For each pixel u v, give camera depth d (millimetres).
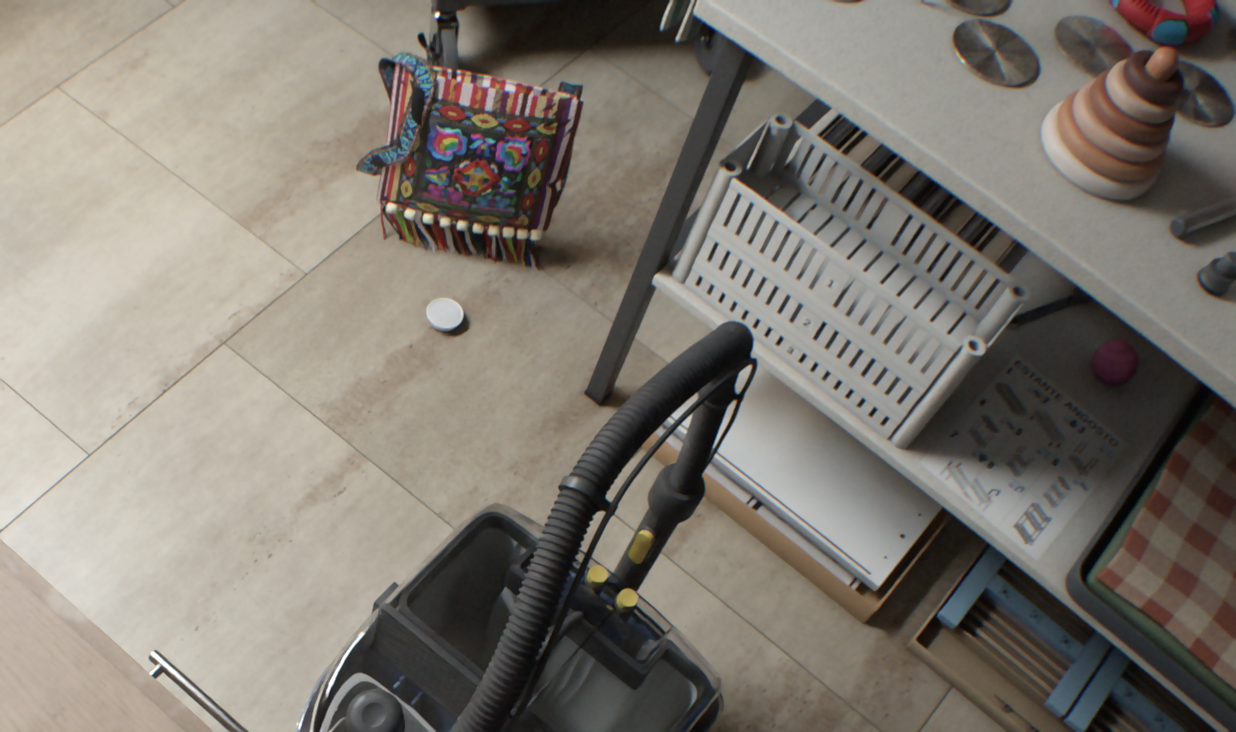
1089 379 1767
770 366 1736
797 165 1662
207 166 2191
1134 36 1406
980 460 1701
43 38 2277
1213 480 1676
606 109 2303
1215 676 1574
